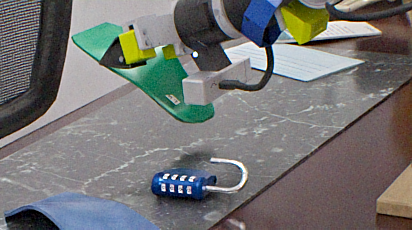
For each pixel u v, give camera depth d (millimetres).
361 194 935
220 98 1206
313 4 920
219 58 1040
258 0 947
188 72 1310
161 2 2578
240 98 1199
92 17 2364
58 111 2326
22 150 1111
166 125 1140
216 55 1039
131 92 1258
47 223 934
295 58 1306
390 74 1227
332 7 912
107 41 1119
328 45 1368
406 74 1221
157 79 1100
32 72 1937
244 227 895
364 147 1035
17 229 929
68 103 2350
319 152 1034
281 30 956
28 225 934
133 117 1174
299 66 1278
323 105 1151
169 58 1039
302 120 1114
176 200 954
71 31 2312
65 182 1018
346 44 1364
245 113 1151
